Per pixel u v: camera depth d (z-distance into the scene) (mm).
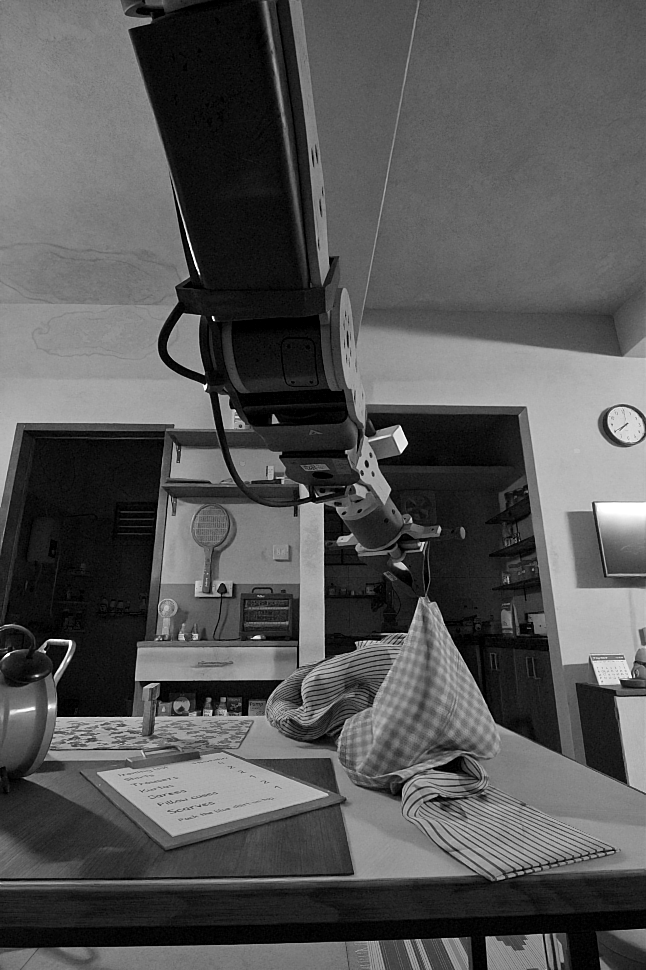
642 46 1742
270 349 270
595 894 296
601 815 397
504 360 3131
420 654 534
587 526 2825
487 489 4996
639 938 583
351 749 544
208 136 201
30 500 4309
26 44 1727
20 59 1773
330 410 324
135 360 3029
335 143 1545
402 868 312
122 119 1996
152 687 717
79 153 2138
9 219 2477
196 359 3047
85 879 298
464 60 1793
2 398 2920
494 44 1742
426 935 311
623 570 2626
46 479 4577
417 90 1896
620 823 379
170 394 2970
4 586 2678
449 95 1914
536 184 2304
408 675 530
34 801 433
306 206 223
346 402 313
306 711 671
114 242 2637
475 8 1638
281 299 241
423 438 5156
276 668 2218
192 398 2967
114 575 5106
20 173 2227
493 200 2392
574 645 2625
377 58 1310
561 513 2842
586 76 1843
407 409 3076
